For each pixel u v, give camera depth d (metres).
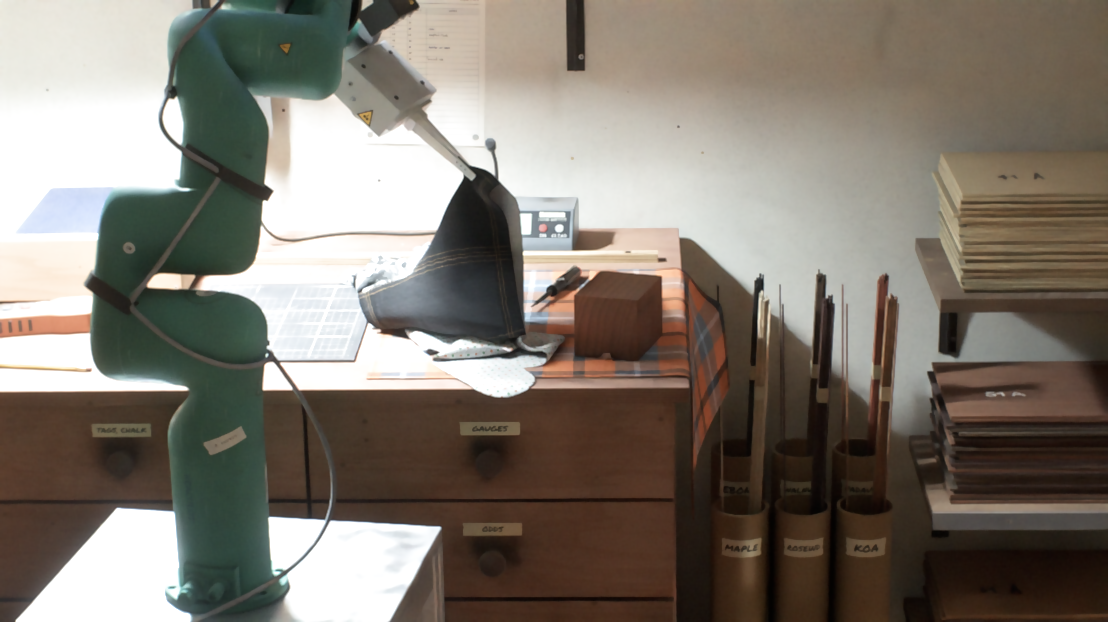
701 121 3.204
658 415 2.653
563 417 2.658
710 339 3.029
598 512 2.693
